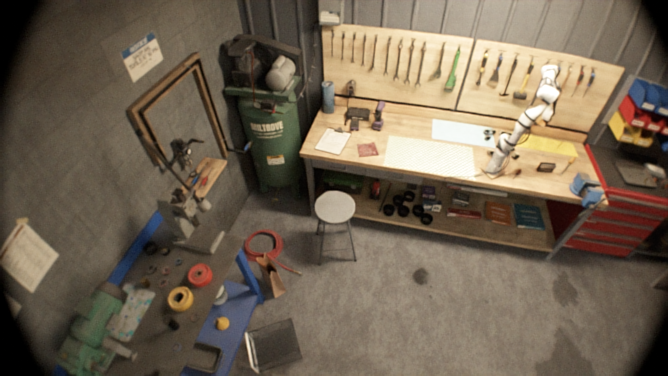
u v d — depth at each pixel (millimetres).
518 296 2565
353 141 2573
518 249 2884
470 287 2635
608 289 2559
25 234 1122
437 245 2926
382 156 2446
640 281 2583
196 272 1714
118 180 1628
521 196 3113
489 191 3119
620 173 2288
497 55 2251
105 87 1439
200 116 2283
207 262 1813
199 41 2099
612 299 2490
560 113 2439
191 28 1987
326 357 2265
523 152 2484
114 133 1549
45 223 1223
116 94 1515
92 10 1260
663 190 2189
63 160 1279
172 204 1597
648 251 2624
